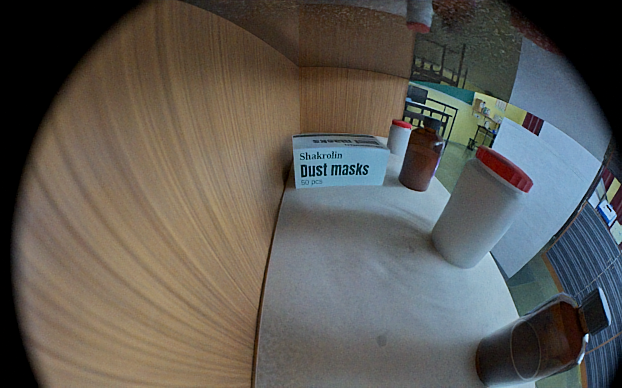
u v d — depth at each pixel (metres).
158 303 0.057
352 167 0.325
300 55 0.221
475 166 0.157
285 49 0.166
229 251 0.133
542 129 1.039
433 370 0.154
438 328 0.185
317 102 0.524
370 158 0.312
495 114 2.468
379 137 0.622
